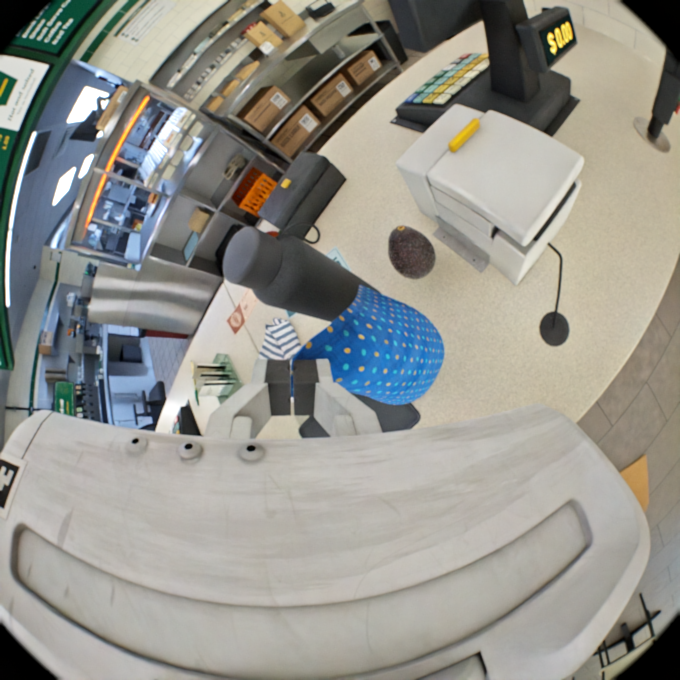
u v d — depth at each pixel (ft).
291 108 4.223
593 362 0.678
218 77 3.785
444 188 0.720
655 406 1.526
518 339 0.893
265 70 3.092
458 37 0.978
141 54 1.925
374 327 0.501
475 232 0.835
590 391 0.673
